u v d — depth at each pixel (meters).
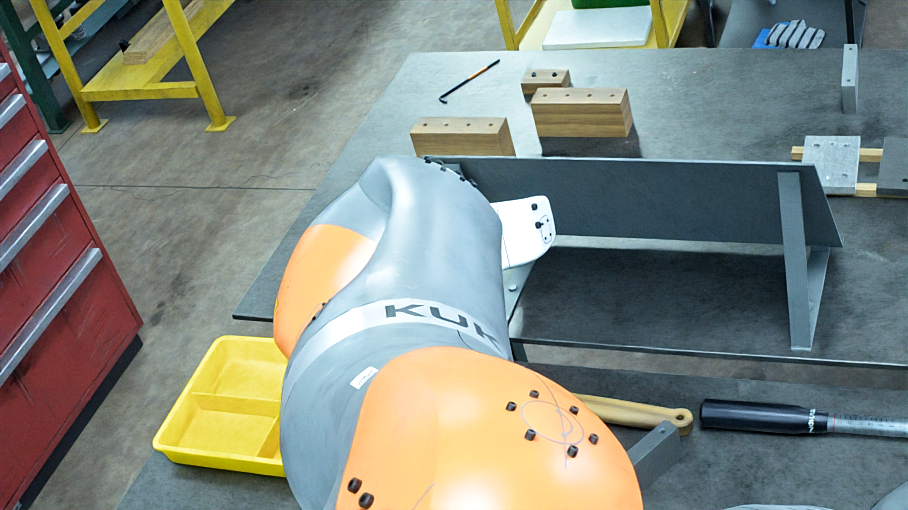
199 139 3.852
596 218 1.537
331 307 0.665
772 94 1.801
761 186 1.299
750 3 3.419
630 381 1.443
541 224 0.973
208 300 3.159
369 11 4.269
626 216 1.506
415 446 0.429
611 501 0.421
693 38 3.584
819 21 3.254
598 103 1.783
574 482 0.416
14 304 2.602
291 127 3.757
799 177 1.227
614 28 3.375
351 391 0.534
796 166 1.214
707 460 1.318
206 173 3.672
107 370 2.906
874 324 1.381
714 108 1.809
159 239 3.451
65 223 2.746
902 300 1.398
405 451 0.431
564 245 1.643
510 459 0.415
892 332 1.363
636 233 1.579
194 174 3.686
